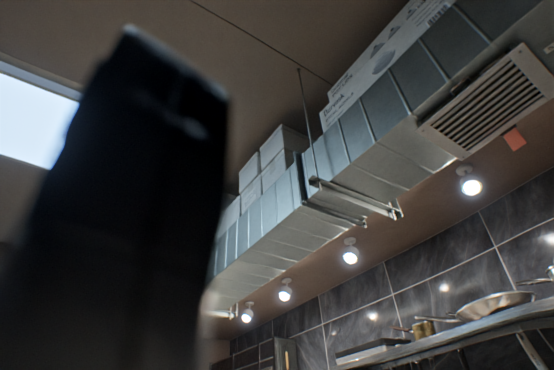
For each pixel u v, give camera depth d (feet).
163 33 4.222
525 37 2.263
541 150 3.915
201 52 4.468
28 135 5.175
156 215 0.195
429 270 5.332
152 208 0.195
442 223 5.182
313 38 4.407
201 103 0.302
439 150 3.183
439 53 2.713
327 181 3.429
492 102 2.623
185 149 0.242
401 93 2.952
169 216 0.201
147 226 0.187
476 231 4.864
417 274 5.496
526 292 3.494
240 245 4.840
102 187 0.185
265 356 7.319
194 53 4.473
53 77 4.564
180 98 0.284
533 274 3.997
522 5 2.180
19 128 5.045
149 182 0.204
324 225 4.190
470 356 4.307
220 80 4.825
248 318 7.275
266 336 8.632
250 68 4.700
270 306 7.876
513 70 2.380
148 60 0.280
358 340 6.080
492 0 2.391
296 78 4.873
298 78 4.875
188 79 0.308
